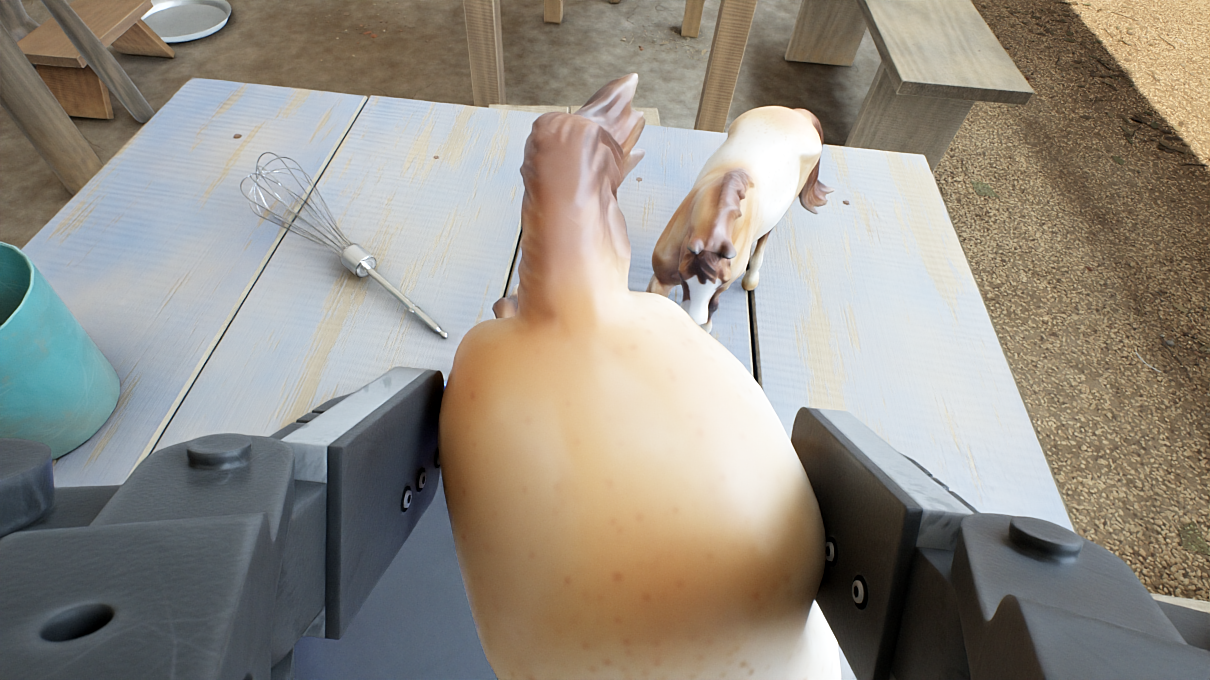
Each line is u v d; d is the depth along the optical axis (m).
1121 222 1.664
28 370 0.279
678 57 2.100
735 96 1.961
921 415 0.362
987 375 0.383
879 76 1.343
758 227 0.308
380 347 0.373
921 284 0.430
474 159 0.493
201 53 1.964
